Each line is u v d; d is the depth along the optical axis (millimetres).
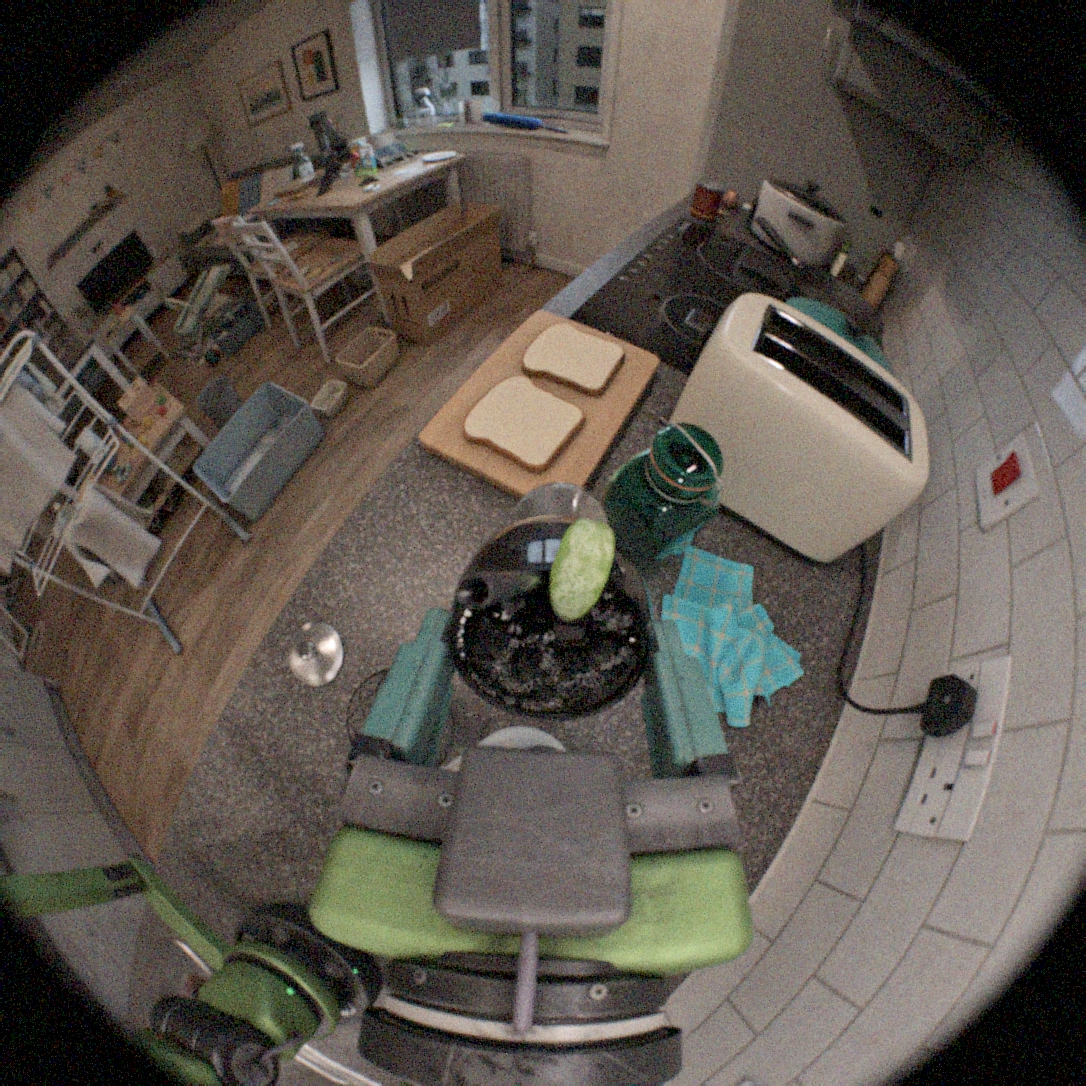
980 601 212
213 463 1378
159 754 1053
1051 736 78
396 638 390
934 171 294
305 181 1297
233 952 166
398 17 640
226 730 343
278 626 390
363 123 1359
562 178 1439
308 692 366
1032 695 113
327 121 951
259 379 1733
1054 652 103
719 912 54
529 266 2031
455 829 57
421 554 422
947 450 328
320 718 357
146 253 1700
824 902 196
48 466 463
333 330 1844
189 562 1364
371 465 1519
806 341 319
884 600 382
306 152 1638
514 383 461
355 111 1267
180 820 291
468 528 432
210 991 102
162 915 168
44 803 457
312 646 360
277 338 1855
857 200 550
